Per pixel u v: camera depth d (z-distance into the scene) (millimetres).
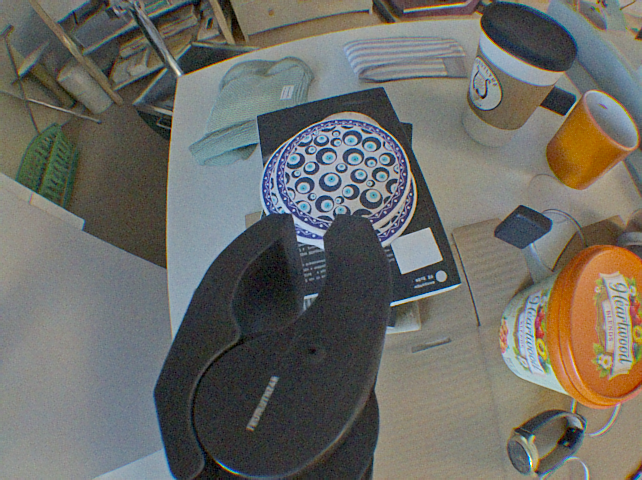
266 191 223
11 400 315
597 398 115
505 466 197
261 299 130
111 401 591
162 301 861
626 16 1385
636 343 120
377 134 217
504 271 256
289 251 149
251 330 120
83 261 552
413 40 366
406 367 243
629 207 253
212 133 339
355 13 1524
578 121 215
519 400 216
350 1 1388
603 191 266
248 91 350
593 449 178
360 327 90
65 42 992
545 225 210
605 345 126
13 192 362
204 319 96
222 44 1119
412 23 391
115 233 1228
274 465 61
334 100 267
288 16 1429
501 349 232
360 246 122
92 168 1405
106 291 624
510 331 213
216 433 68
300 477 68
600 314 132
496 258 261
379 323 90
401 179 202
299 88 355
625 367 117
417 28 385
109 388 593
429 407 229
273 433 68
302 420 70
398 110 333
